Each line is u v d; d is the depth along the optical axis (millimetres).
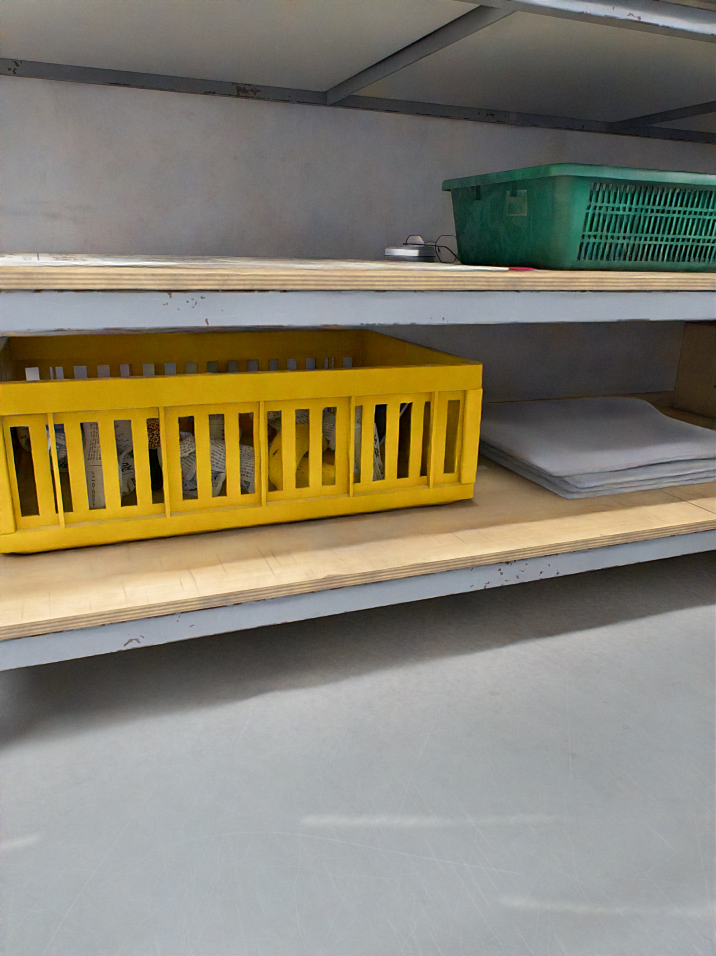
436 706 695
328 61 920
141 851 521
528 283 649
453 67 935
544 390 1545
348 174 1255
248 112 1166
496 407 1221
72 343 963
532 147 1367
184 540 739
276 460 802
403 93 1100
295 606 663
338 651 785
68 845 525
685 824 558
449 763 618
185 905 480
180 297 544
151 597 619
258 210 1217
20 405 642
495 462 1036
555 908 484
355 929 466
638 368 1622
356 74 1022
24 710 674
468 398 813
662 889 501
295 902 484
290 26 777
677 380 1413
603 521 819
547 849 532
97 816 552
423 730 660
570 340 1531
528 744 644
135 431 694
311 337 1083
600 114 1229
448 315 632
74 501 692
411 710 688
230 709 683
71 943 452
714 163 1532
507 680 740
